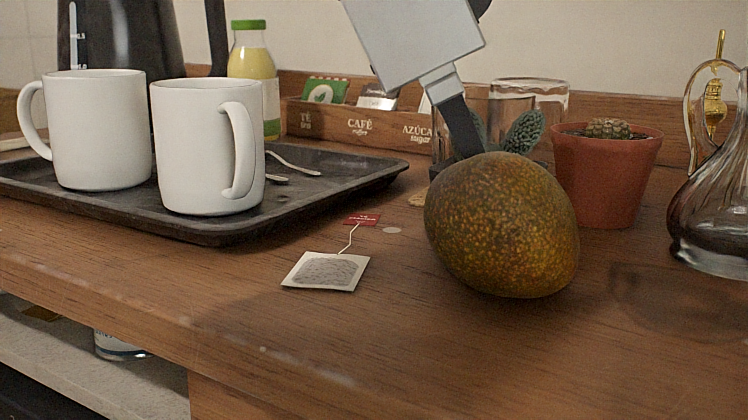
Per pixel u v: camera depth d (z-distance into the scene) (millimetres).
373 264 422
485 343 323
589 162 476
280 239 467
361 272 405
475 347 319
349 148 772
